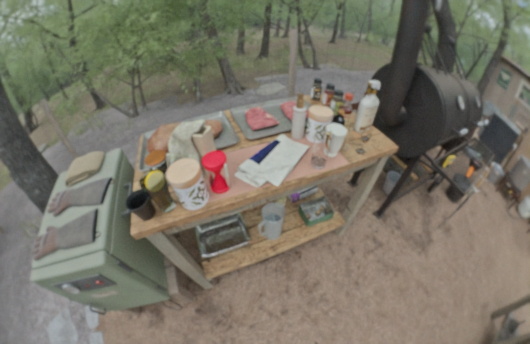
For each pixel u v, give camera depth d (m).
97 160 0.767
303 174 0.717
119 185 0.765
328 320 1.077
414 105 0.867
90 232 0.523
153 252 0.924
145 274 0.736
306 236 1.278
